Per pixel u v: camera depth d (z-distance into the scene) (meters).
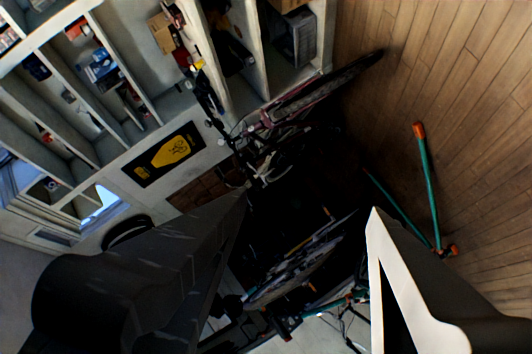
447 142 1.730
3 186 1.843
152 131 2.327
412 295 0.075
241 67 2.292
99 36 1.465
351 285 3.024
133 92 2.005
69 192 2.233
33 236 2.770
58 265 0.056
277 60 2.502
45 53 1.388
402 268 0.084
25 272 2.534
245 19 1.699
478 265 2.059
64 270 0.056
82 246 3.520
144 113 2.169
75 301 0.052
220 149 3.519
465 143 1.589
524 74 1.018
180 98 2.465
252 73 2.215
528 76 1.004
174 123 2.385
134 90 2.037
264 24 2.514
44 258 2.989
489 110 1.305
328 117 3.072
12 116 1.735
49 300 0.052
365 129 2.560
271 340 2.918
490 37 1.074
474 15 1.080
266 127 2.036
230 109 2.056
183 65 2.076
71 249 3.393
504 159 1.369
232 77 2.484
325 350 2.844
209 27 2.226
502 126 1.278
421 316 0.068
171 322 0.090
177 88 2.307
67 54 1.699
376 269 0.103
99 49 1.565
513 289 1.763
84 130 2.257
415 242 0.094
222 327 4.903
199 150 3.252
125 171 2.788
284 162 3.020
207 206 0.102
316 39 2.152
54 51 1.587
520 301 1.734
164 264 0.073
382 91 2.039
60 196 2.294
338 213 4.696
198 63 1.669
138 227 4.003
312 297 4.281
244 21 1.731
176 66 2.345
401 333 0.088
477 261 2.048
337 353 2.824
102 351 0.050
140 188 3.181
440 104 1.607
